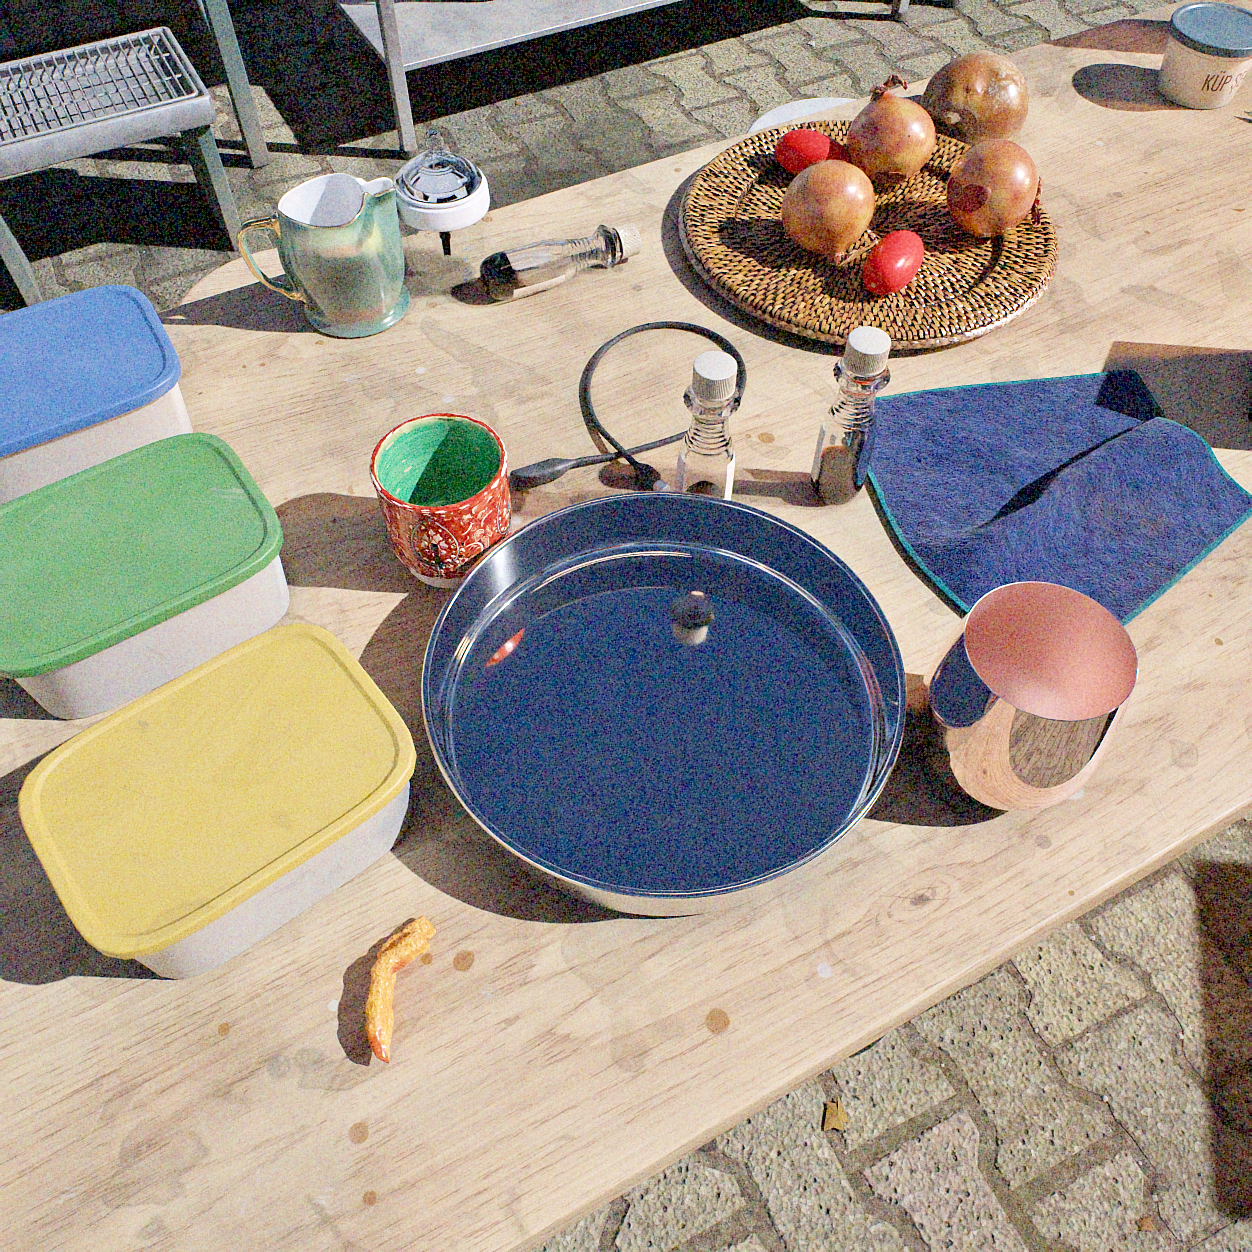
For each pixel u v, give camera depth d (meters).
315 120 2.503
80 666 0.630
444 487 0.749
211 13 2.123
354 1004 0.568
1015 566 0.731
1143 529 0.757
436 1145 0.529
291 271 0.844
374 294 0.859
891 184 0.985
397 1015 0.565
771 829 0.626
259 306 0.902
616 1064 0.551
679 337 0.882
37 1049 0.554
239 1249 0.502
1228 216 0.983
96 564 0.652
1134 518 0.761
